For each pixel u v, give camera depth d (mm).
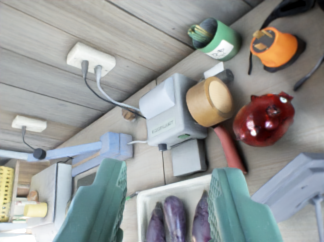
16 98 1031
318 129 520
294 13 584
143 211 828
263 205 98
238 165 598
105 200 102
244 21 685
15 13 672
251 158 606
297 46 563
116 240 114
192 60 799
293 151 544
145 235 806
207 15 698
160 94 686
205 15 697
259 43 563
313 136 524
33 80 928
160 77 902
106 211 97
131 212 903
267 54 555
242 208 96
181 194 739
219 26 631
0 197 1472
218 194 109
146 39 754
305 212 514
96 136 1184
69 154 967
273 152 572
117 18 689
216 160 675
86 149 942
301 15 584
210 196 126
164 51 810
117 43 770
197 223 625
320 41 547
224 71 665
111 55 819
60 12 667
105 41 761
